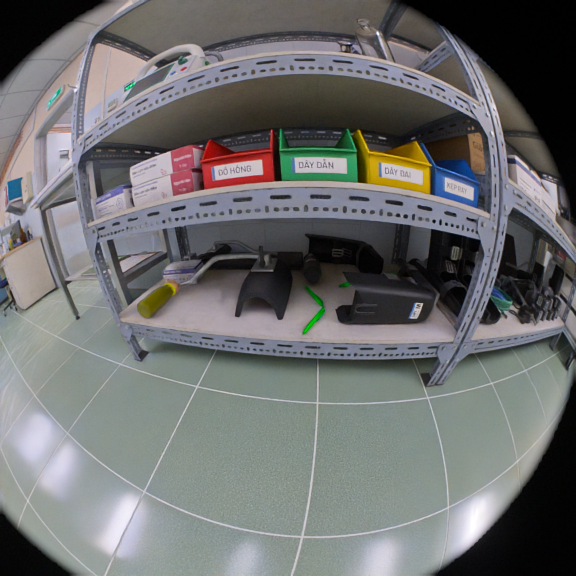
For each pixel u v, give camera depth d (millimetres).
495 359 428
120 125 307
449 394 424
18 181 1065
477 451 198
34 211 1356
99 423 473
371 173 300
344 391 565
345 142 342
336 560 128
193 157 378
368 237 912
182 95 262
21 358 695
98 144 430
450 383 457
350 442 412
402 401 476
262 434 477
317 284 747
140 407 555
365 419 462
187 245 1116
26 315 1250
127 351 810
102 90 632
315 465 376
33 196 1248
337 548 160
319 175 332
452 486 164
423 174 263
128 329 658
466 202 246
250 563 154
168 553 155
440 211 266
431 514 131
